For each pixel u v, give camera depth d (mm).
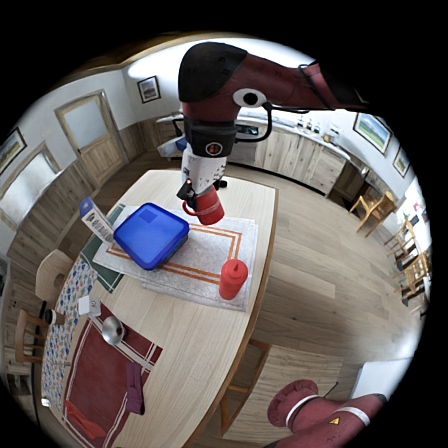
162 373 327
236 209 559
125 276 473
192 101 95
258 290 413
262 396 290
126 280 466
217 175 275
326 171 1222
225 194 606
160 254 410
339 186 1616
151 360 346
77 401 237
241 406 296
